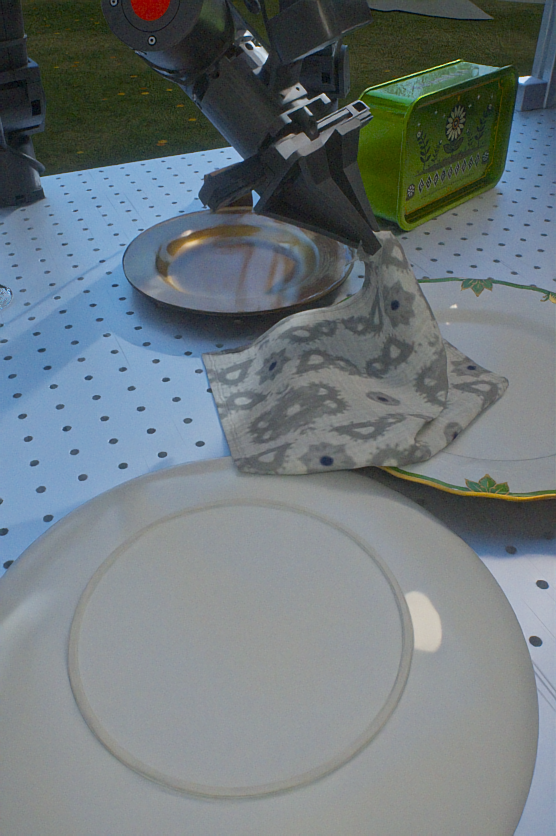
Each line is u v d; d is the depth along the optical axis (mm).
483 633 325
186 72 441
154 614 327
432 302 553
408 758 276
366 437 401
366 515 376
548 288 604
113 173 827
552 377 487
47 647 316
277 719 287
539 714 312
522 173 811
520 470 400
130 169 836
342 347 499
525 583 367
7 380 511
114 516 380
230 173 441
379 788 268
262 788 264
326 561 350
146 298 600
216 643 315
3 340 555
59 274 635
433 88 654
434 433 422
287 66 436
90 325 568
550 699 317
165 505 383
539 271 628
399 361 485
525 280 616
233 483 396
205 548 357
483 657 315
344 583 339
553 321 527
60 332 560
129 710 291
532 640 345
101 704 293
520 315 537
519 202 747
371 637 316
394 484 424
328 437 409
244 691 297
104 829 259
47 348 543
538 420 451
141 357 532
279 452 406
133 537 360
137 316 577
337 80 818
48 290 613
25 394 498
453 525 398
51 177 820
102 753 278
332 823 259
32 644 319
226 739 281
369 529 367
